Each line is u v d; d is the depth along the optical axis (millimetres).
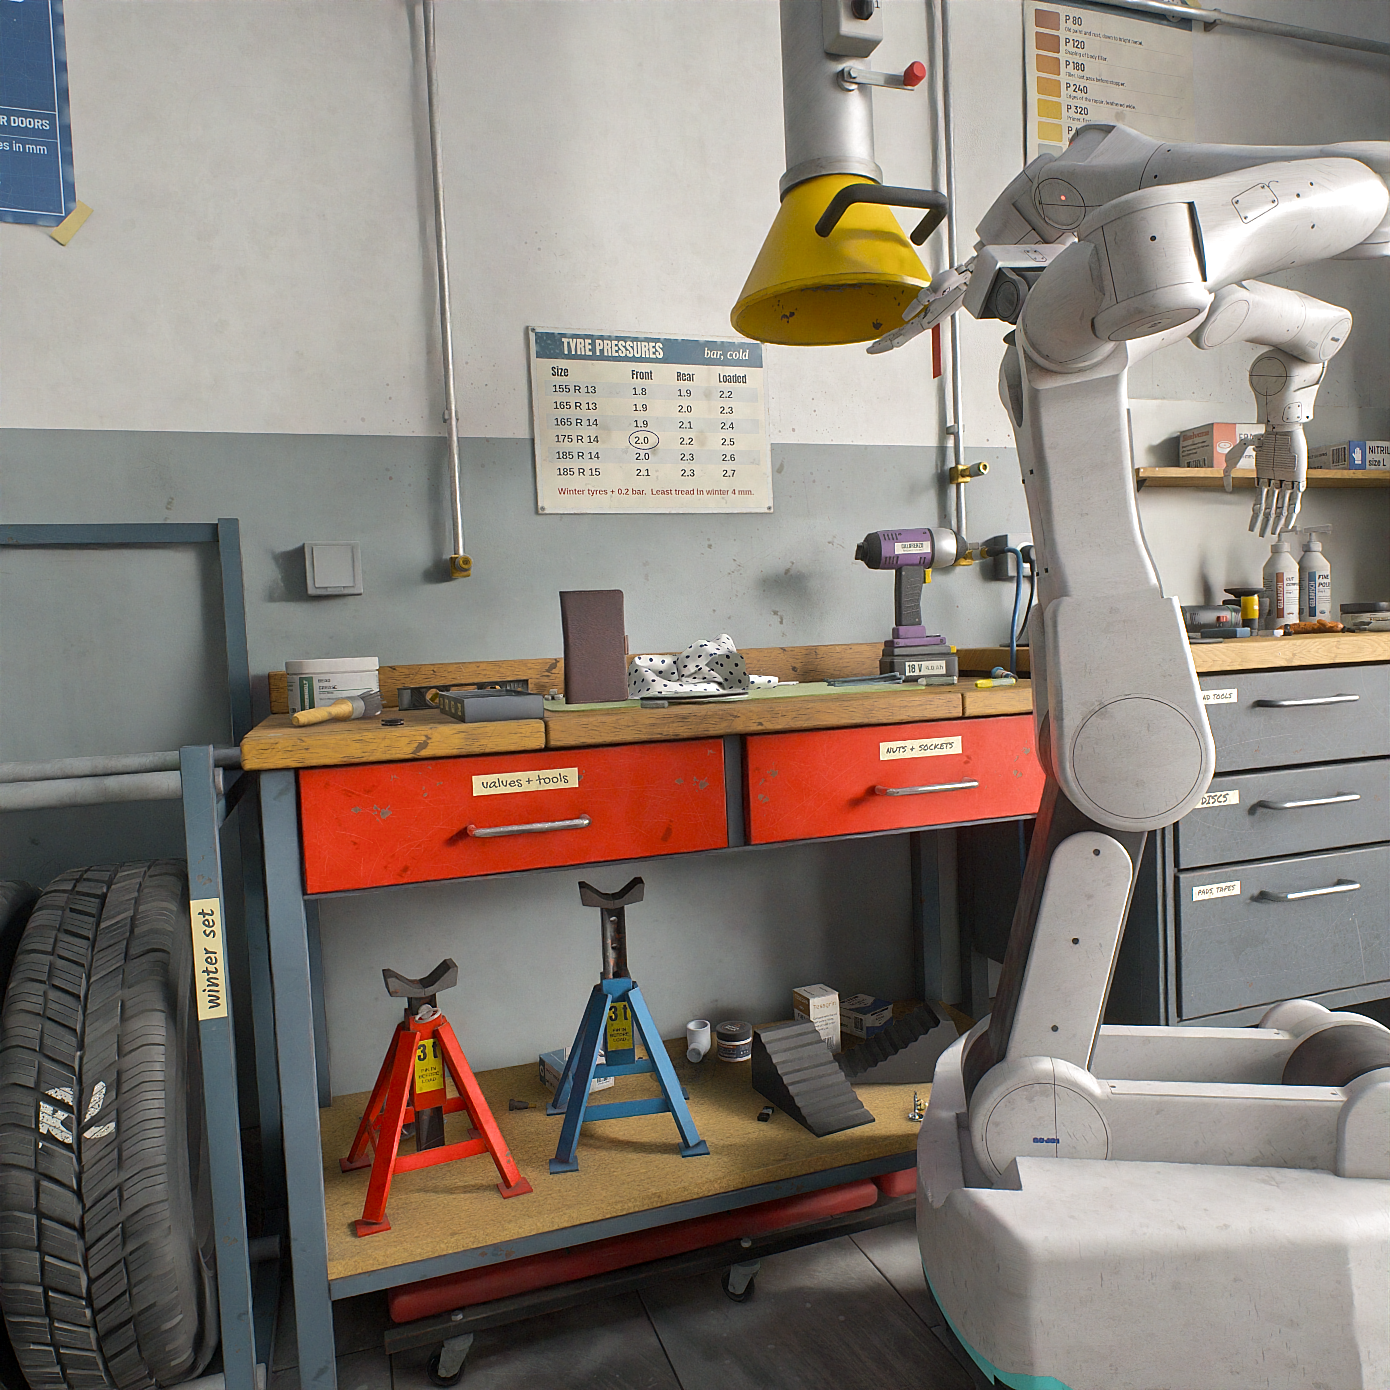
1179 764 1078
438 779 1273
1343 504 2382
